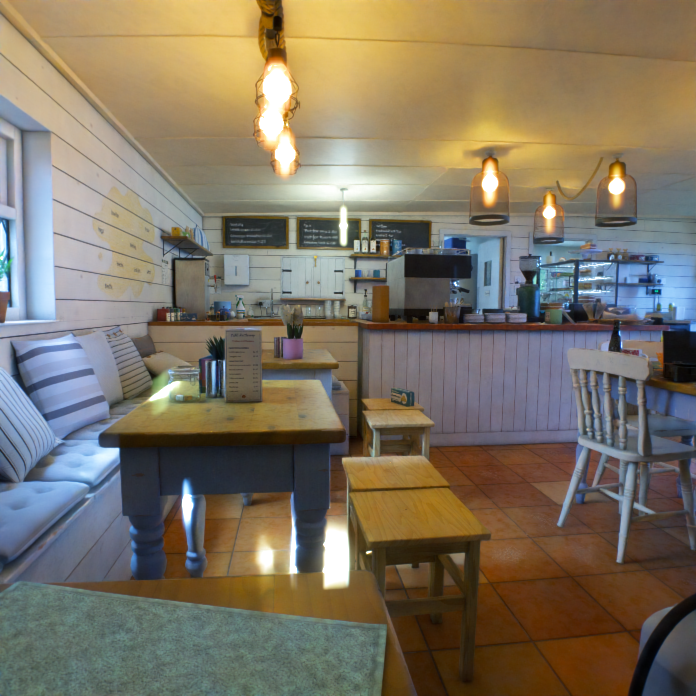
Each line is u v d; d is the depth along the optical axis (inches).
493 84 97.90
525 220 244.18
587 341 143.65
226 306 211.85
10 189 80.04
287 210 225.64
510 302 247.19
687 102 105.63
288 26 75.78
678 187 188.06
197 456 43.14
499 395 142.22
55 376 73.90
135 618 15.95
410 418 100.29
